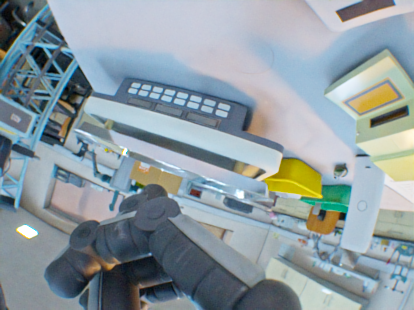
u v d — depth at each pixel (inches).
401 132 3.20
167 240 2.55
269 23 3.88
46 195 100.36
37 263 54.65
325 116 6.93
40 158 98.74
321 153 10.62
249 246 149.75
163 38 5.70
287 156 13.66
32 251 59.49
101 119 11.08
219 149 8.56
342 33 3.09
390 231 45.94
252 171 10.89
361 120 4.96
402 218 43.48
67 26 5.20
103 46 6.76
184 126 8.59
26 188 92.32
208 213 139.80
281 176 13.40
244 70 6.31
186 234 2.59
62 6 3.85
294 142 10.78
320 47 3.91
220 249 2.32
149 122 8.81
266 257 143.39
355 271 68.41
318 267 88.61
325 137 8.58
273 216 126.69
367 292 55.33
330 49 3.79
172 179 43.29
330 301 63.93
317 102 6.33
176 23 4.82
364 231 6.67
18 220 72.61
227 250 2.30
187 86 8.86
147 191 5.86
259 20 3.90
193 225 2.81
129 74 9.13
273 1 3.14
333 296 64.22
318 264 89.70
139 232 2.90
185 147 10.87
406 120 3.04
